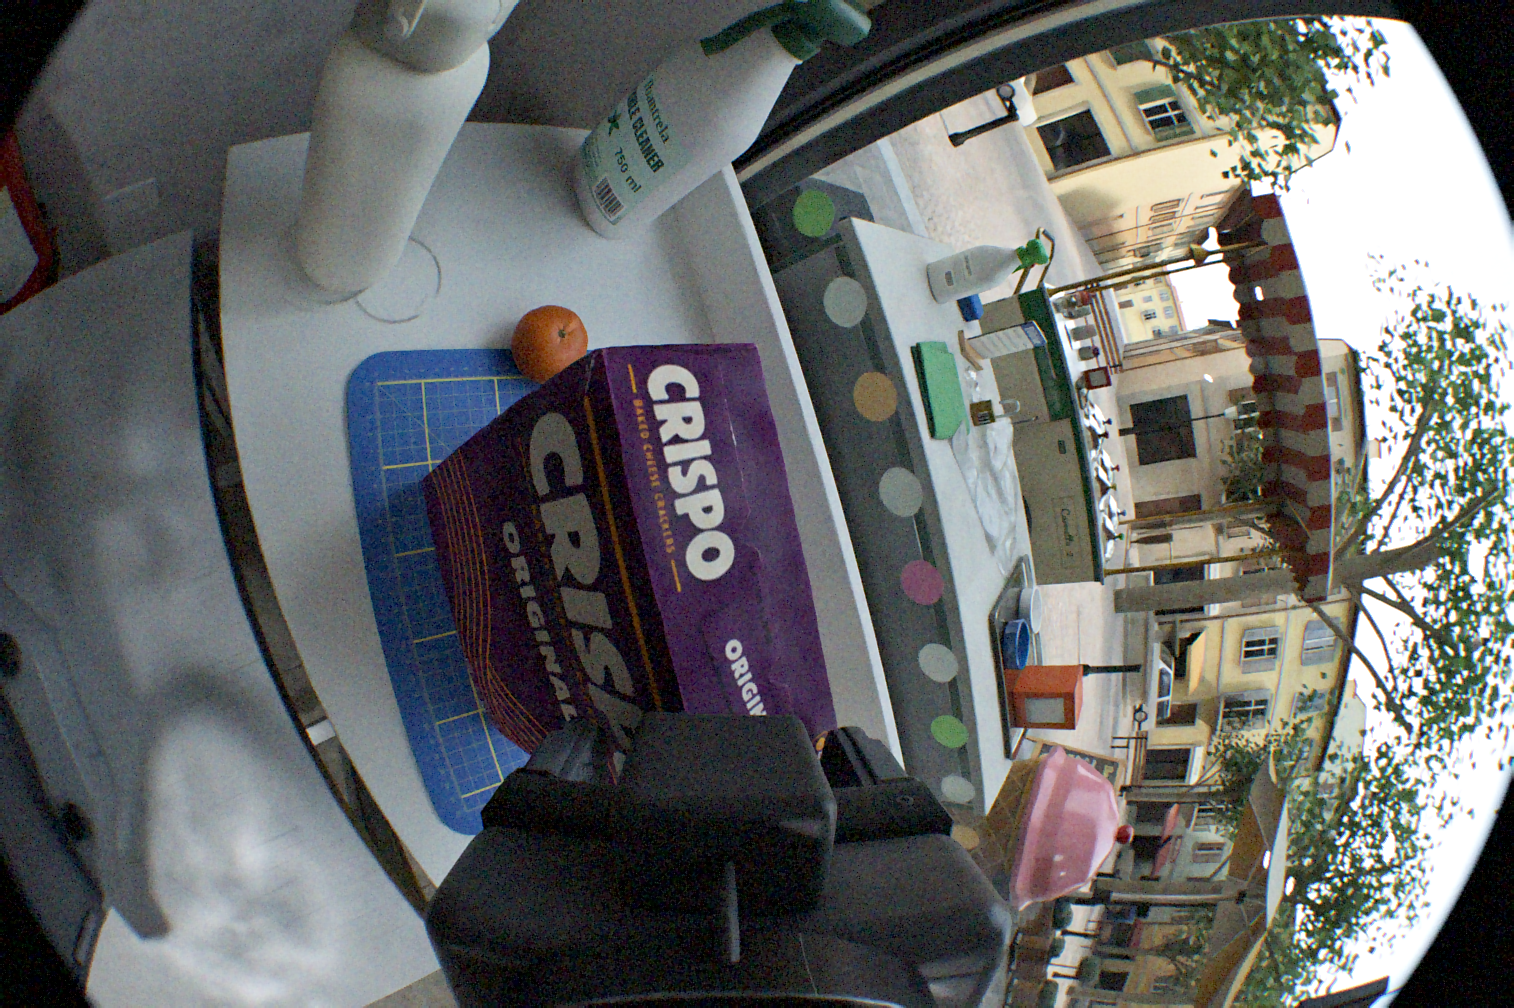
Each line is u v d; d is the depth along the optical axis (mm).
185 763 157
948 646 847
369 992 189
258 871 171
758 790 68
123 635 142
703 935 50
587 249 378
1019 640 996
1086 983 14548
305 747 225
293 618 213
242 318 197
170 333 177
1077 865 922
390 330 269
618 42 453
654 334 417
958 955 54
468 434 300
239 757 188
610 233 382
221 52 233
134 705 138
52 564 101
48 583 96
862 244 740
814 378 873
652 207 356
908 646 904
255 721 203
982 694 866
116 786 107
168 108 234
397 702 248
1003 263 803
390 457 264
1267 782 1945
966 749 876
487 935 52
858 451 860
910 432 787
